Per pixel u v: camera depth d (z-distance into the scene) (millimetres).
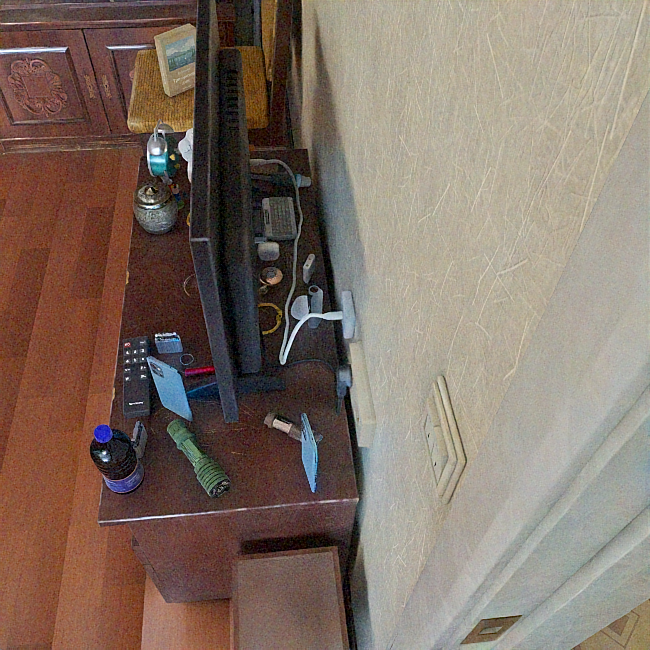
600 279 248
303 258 1364
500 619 502
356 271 1015
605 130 262
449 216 489
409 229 626
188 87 1997
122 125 2500
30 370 1913
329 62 1181
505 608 479
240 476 1052
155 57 2122
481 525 419
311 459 952
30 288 2114
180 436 1059
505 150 369
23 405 1838
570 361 278
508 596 451
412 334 645
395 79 642
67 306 2069
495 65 375
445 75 474
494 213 394
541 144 322
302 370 1185
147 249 1372
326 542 1206
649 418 249
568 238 300
